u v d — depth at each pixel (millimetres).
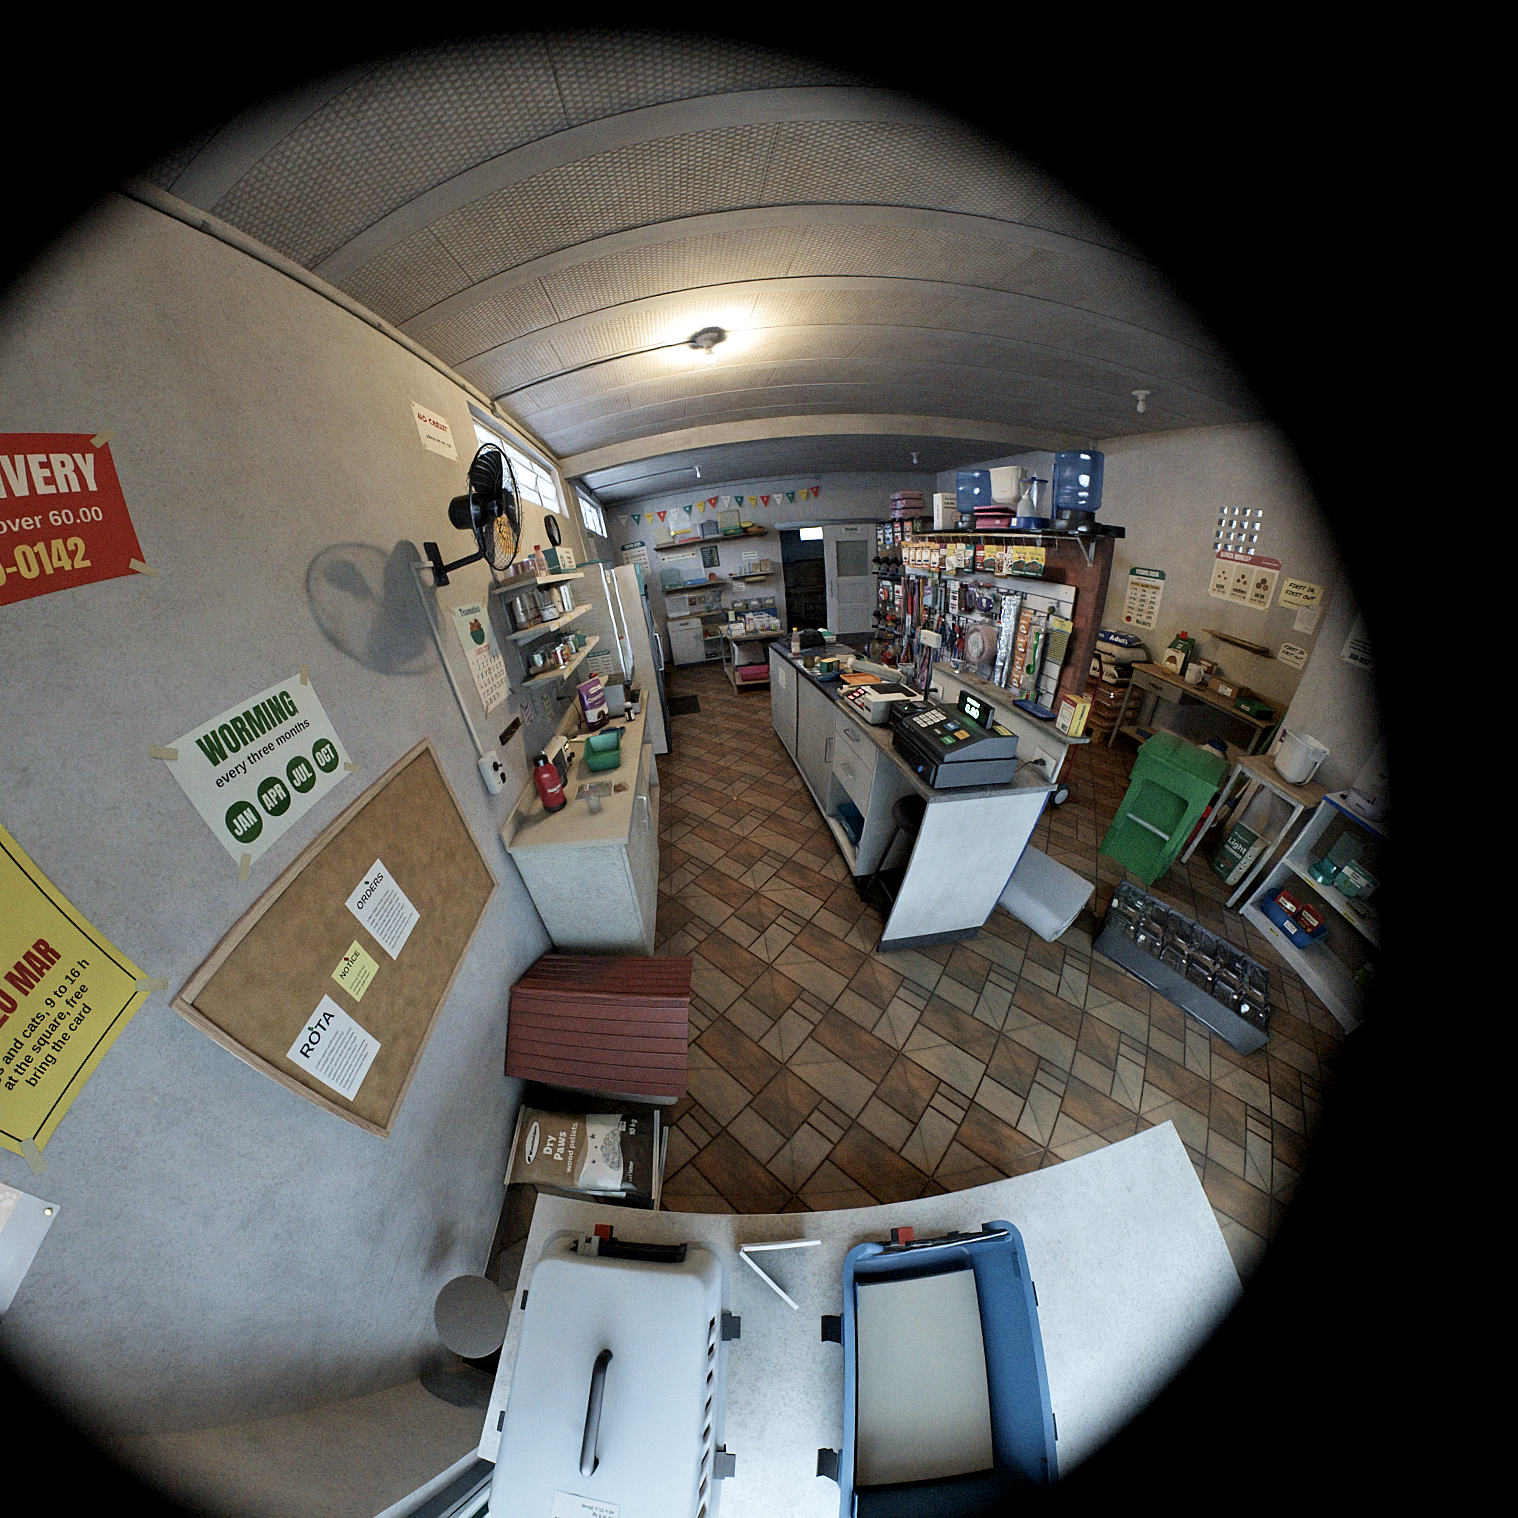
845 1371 228
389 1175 692
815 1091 1217
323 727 734
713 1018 1608
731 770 3285
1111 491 1395
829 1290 390
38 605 206
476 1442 293
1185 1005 634
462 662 1304
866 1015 1386
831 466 3946
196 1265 252
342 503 728
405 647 1007
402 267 500
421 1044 895
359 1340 415
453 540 1242
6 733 193
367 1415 281
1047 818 1800
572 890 1583
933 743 1104
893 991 1422
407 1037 858
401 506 948
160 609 380
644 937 1699
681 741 3982
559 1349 287
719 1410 230
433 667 1138
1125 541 1482
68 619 249
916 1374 205
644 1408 209
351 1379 342
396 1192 692
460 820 1217
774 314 947
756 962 1779
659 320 1021
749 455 3429
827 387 1654
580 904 1628
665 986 1307
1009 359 814
